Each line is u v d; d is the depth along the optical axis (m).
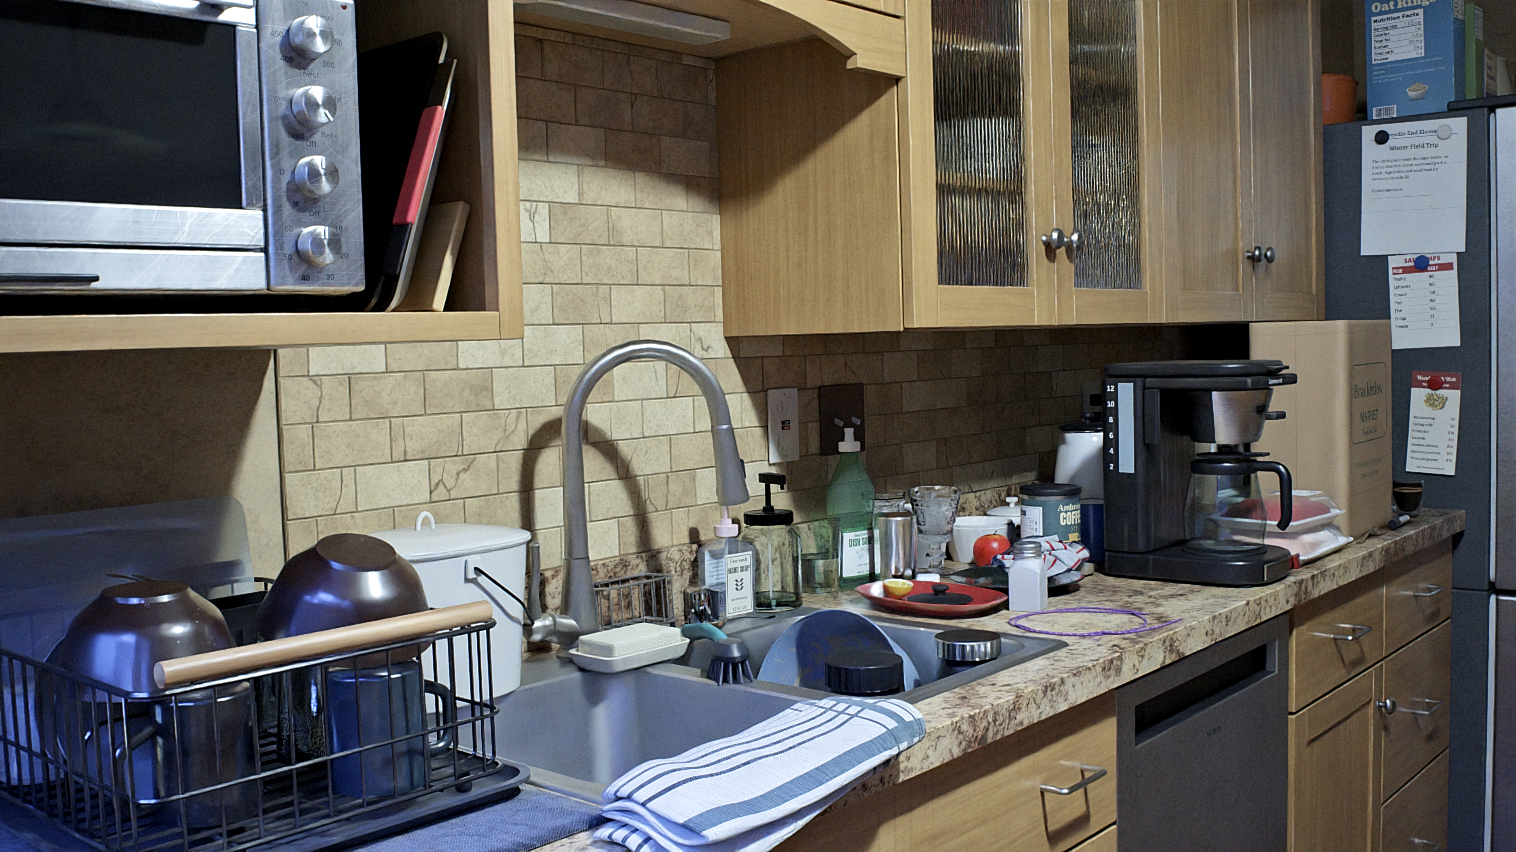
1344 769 2.435
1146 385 2.160
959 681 1.570
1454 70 2.945
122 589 1.126
